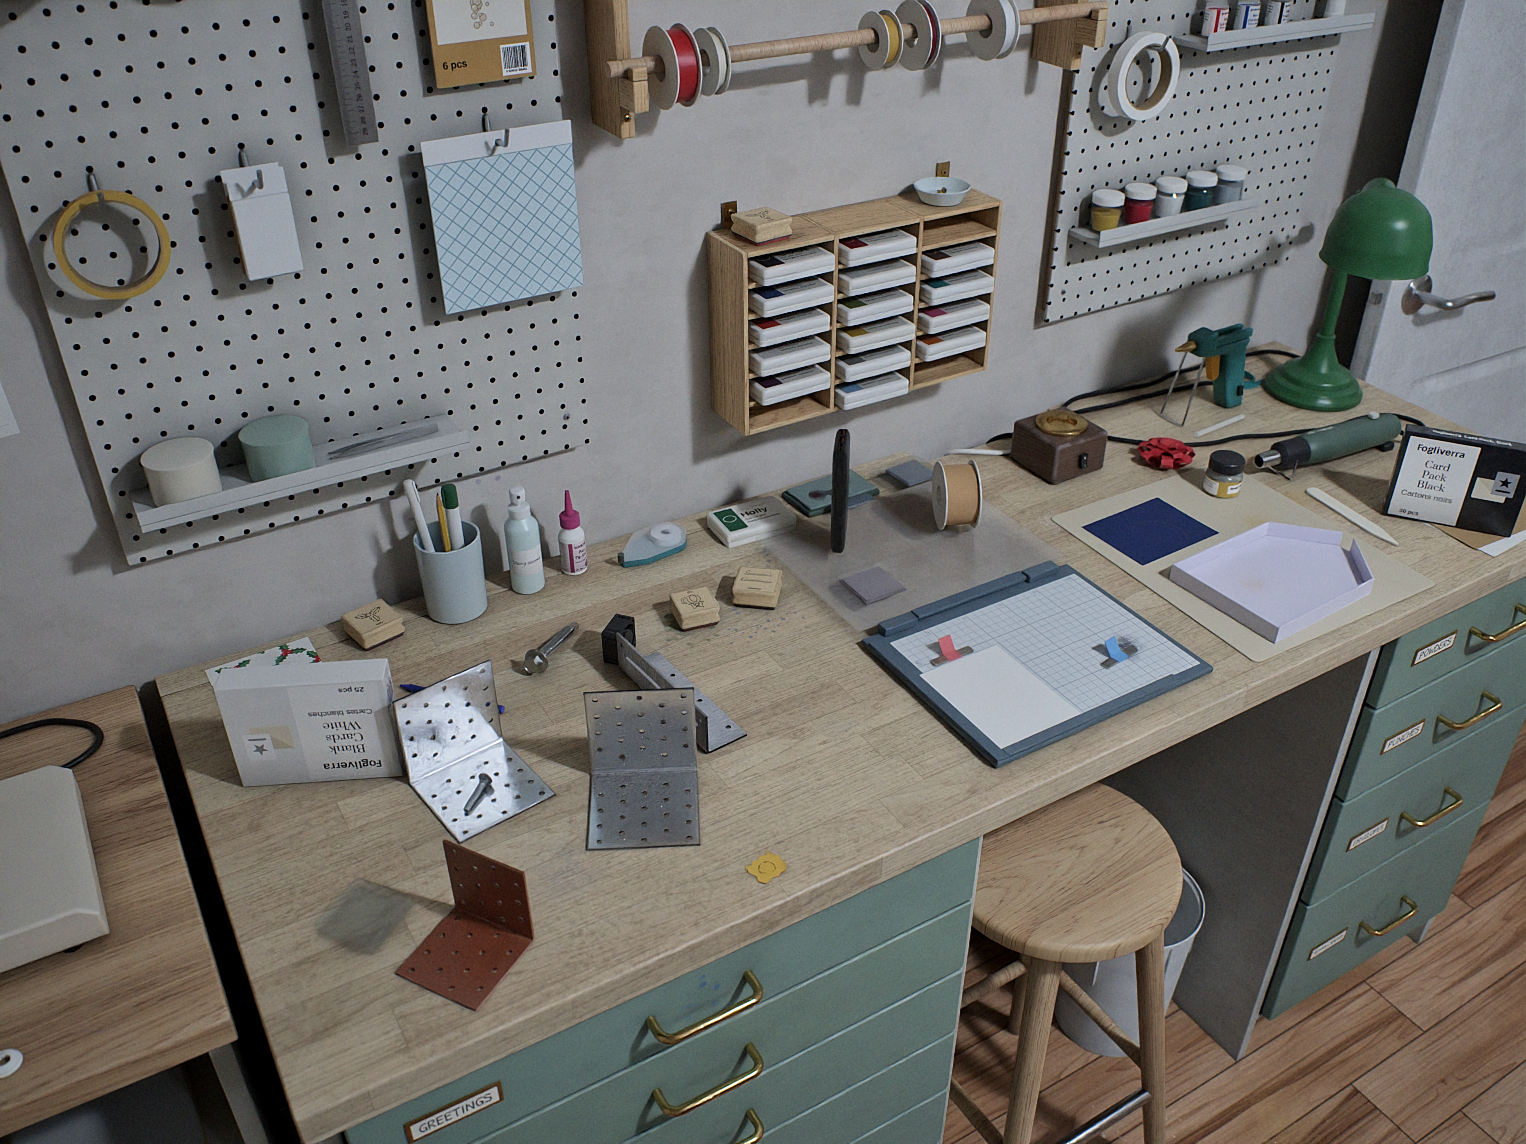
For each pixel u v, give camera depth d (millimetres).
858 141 1500
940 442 1809
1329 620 1425
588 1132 1132
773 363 1467
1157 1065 1632
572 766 1234
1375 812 1702
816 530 1587
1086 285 1774
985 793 1202
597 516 1567
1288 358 2008
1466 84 1790
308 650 1386
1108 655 1361
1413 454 1559
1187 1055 1951
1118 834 1518
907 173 1558
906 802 1192
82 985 1018
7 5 999
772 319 1469
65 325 1135
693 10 1320
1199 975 1959
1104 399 1887
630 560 1518
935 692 1305
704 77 1269
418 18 1164
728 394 1521
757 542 1565
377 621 1389
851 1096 1341
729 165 1428
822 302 1460
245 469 1270
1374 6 1837
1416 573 1502
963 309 1586
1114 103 1592
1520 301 2125
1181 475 1696
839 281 1488
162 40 1067
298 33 1119
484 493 1470
